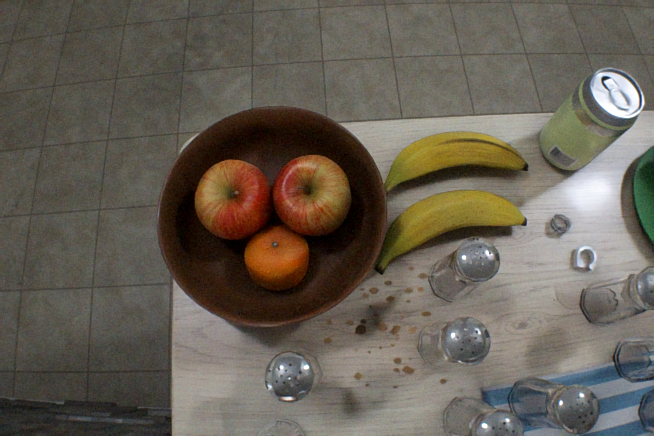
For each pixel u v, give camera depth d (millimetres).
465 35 1462
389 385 422
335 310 445
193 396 417
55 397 1087
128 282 1191
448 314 444
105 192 1276
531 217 477
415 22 1478
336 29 1466
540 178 492
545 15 1499
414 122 514
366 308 446
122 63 1426
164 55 1434
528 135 510
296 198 401
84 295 1178
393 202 482
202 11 1495
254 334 437
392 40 1452
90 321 1155
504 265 460
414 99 1378
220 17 1485
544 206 481
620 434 401
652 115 522
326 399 418
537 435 403
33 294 1176
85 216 1252
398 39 1454
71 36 1469
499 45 1451
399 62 1423
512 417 320
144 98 1380
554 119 457
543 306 446
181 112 1363
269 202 413
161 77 1406
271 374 331
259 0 1509
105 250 1220
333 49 1439
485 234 471
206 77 1404
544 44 1456
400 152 472
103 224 1244
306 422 411
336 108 1367
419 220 436
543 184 490
